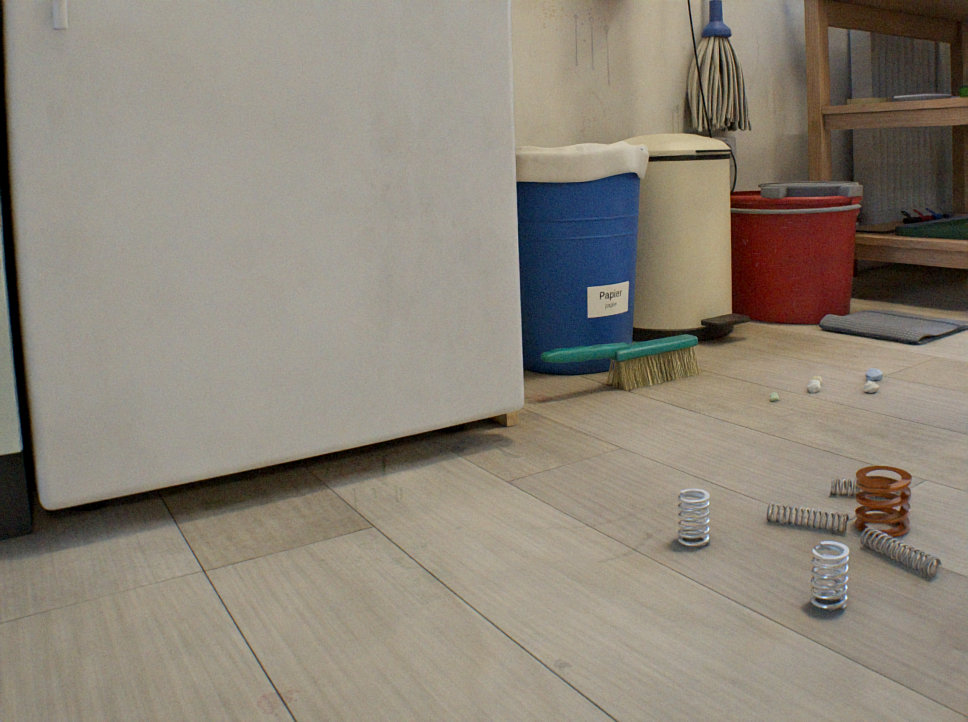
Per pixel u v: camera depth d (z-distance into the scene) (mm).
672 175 1533
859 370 1303
